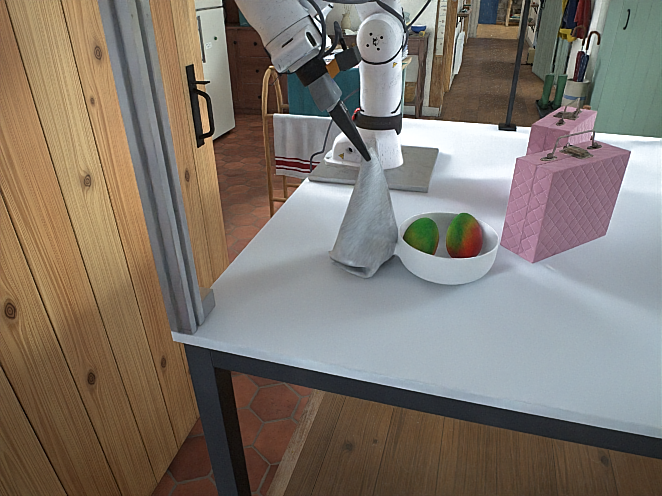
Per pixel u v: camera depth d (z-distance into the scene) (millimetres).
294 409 1604
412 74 4707
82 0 872
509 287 832
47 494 932
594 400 608
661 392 616
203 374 783
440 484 1357
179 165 1273
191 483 1367
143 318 1195
